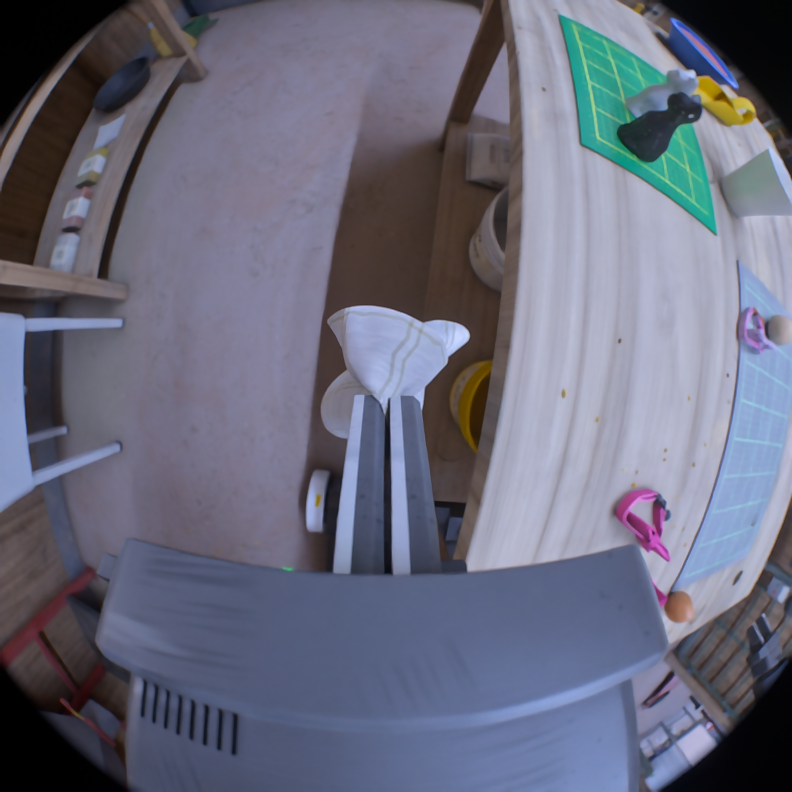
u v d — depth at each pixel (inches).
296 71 34.47
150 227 37.14
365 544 2.30
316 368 41.62
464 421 26.83
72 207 25.32
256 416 42.01
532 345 9.19
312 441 42.83
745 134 7.81
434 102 36.88
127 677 36.07
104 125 25.15
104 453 36.81
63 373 38.90
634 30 6.65
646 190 8.61
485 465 10.00
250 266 39.32
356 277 40.36
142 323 39.20
